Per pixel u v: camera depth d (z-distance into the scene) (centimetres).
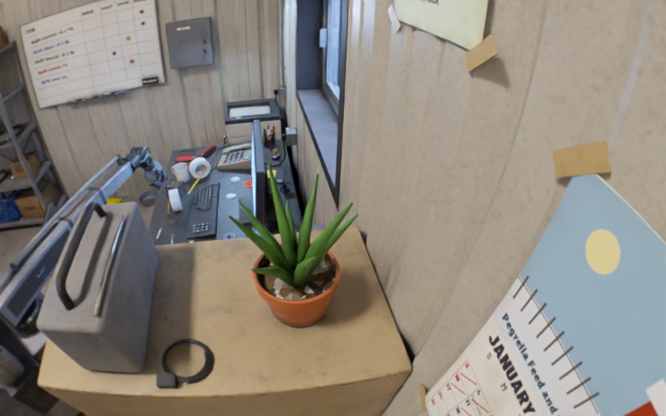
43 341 70.6
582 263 18.7
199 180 193.6
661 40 10.3
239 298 63.3
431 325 50.6
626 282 14.8
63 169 264.0
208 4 208.4
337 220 45.3
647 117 12.8
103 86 226.7
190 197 180.7
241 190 186.4
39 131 230.6
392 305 62.0
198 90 251.3
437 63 36.7
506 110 29.0
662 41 10.3
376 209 66.4
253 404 51.9
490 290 31.1
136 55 218.7
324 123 139.7
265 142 228.4
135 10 195.6
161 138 272.6
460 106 33.2
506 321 27.5
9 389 54.4
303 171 182.1
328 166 113.5
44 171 240.3
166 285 64.6
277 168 204.2
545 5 19.2
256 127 160.6
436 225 42.4
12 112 213.8
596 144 16.7
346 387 52.0
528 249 25.4
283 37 223.6
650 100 12.3
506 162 28.9
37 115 224.1
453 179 37.5
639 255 13.9
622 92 14.5
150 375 48.2
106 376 46.4
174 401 47.6
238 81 253.9
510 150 28.1
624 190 15.3
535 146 23.3
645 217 13.8
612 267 16.0
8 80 194.8
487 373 30.1
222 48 235.4
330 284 55.3
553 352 20.9
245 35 230.6
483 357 31.1
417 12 36.8
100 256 47.9
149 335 54.7
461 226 39.9
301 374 51.1
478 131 32.5
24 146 237.6
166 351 51.5
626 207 14.8
